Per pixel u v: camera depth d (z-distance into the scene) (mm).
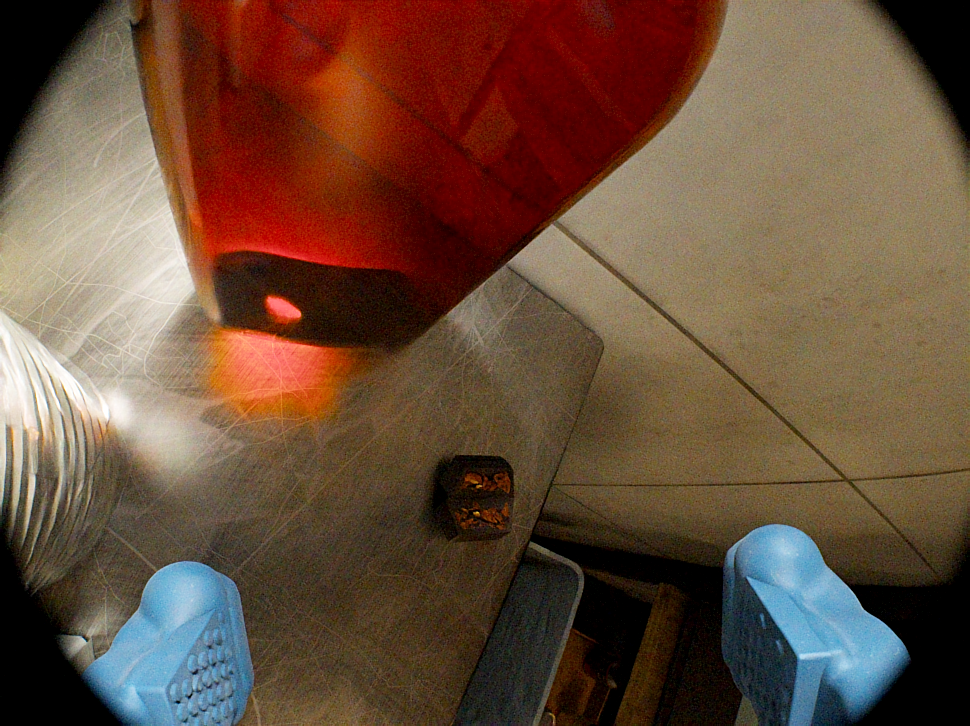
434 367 208
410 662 172
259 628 152
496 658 717
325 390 184
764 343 213
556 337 244
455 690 176
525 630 700
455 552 191
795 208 152
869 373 196
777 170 144
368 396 191
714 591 555
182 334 164
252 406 170
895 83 105
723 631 95
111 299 155
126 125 170
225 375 168
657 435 341
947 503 243
